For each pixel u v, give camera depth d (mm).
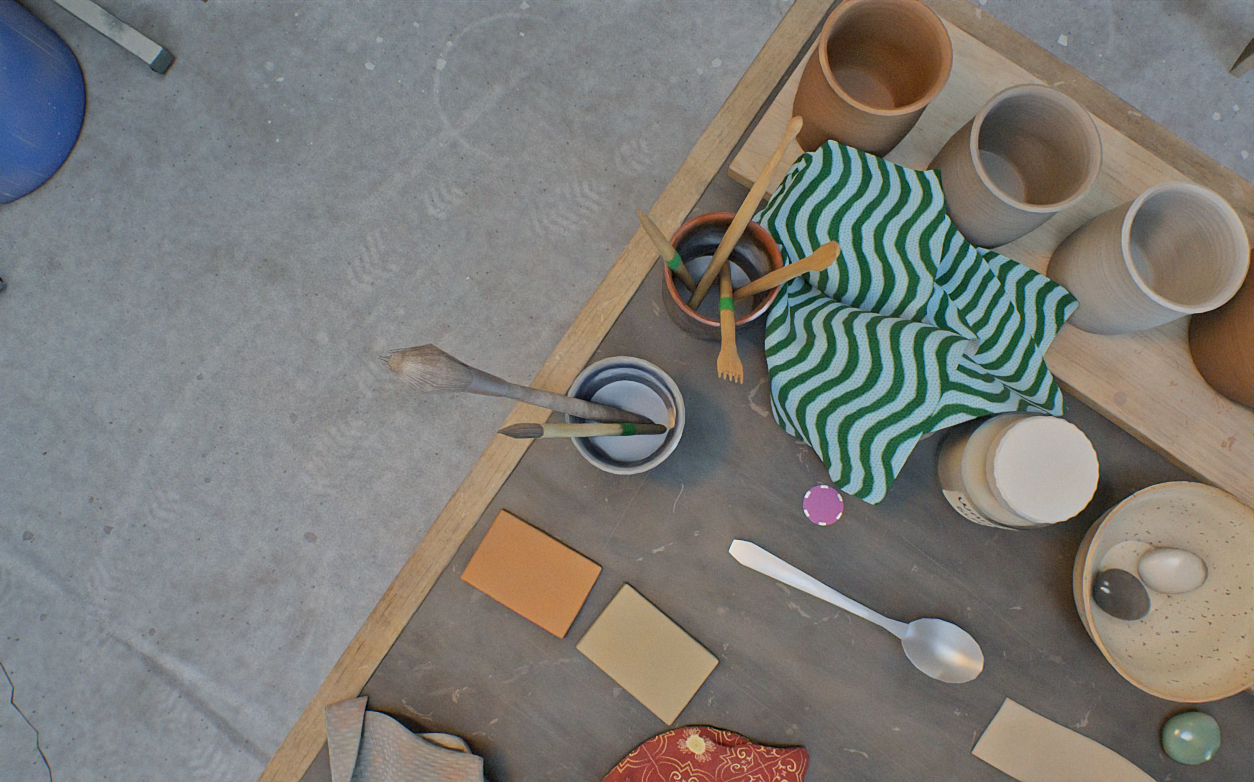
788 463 601
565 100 1434
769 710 583
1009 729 579
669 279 523
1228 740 579
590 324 612
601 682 585
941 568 593
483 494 599
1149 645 564
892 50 564
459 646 588
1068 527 595
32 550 1356
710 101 1432
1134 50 1440
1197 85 1433
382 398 1380
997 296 576
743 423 604
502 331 1391
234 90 1439
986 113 500
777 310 537
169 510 1362
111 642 1340
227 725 1325
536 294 1398
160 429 1376
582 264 1403
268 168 1423
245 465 1369
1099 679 584
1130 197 603
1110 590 561
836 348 518
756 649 587
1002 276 579
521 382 1382
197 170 1424
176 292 1401
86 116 1436
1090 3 1450
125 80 1443
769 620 589
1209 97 1430
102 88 1442
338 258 1406
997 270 578
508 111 1432
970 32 635
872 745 580
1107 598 562
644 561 594
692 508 598
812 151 588
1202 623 561
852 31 549
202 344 1391
